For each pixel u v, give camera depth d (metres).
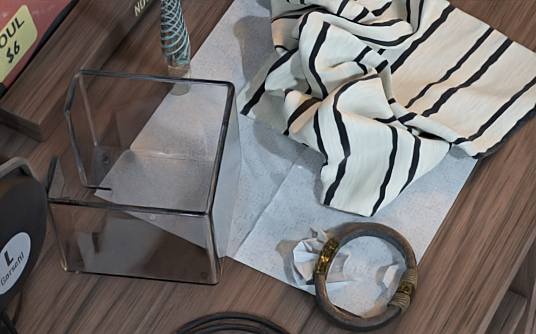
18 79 1.059
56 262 1.003
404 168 1.010
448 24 1.102
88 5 1.093
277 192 1.028
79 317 0.981
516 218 1.013
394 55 1.086
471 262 0.995
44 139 1.054
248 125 1.058
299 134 1.013
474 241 1.004
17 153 1.052
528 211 1.015
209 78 1.082
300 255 0.989
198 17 1.113
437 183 1.028
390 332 0.969
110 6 1.092
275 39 1.067
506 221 1.011
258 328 0.969
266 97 1.069
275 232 1.010
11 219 0.830
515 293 1.187
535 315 1.244
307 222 1.014
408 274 0.977
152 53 1.096
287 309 0.980
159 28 1.109
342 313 0.964
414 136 1.012
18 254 0.853
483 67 1.079
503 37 1.093
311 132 1.005
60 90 1.053
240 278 0.993
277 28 1.075
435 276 0.990
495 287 0.985
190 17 1.113
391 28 1.063
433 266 0.994
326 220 1.015
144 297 0.987
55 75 1.060
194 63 1.089
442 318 0.973
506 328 1.171
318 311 0.978
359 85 1.016
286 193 1.027
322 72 1.039
